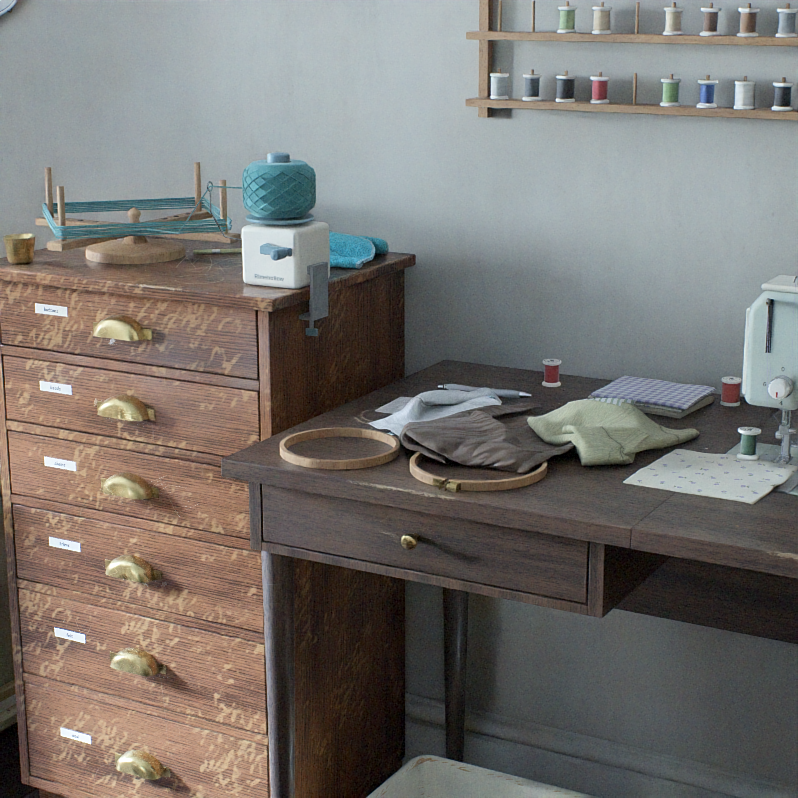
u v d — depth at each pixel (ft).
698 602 7.784
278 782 7.044
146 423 7.724
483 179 8.056
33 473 8.152
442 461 6.527
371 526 6.468
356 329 7.938
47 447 8.067
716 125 7.426
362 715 8.482
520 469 6.398
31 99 9.331
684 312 7.702
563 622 8.401
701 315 7.665
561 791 7.817
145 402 7.698
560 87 7.583
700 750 8.182
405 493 6.237
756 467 6.456
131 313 7.618
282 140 8.573
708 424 7.107
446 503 6.157
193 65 8.739
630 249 7.763
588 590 6.078
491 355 8.255
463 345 8.321
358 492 6.341
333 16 8.259
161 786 8.208
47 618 8.332
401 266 8.121
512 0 7.771
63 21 9.095
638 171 7.656
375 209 8.393
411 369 8.503
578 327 7.986
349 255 7.919
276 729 6.977
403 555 6.424
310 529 6.617
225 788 8.001
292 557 6.809
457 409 7.195
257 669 7.732
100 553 8.054
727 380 7.372
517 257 8.062
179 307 7.474
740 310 7.567
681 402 7.229
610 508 6.014
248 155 8.697
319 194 8.537
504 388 7.719
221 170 8.803
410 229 8.319
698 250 7.600
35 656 8.436
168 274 7.706
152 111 8.938
